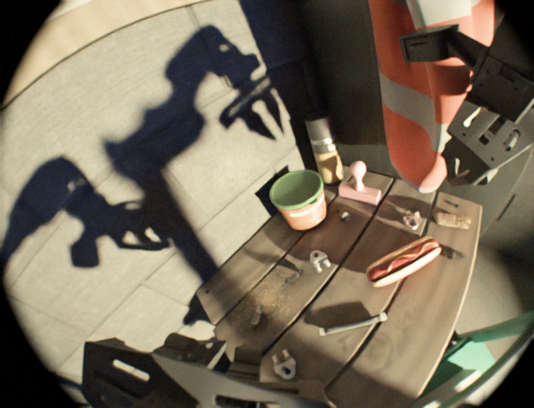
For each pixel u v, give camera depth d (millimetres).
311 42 357
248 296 335
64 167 163
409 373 149
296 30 345
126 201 243
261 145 396
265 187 442
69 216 181
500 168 220
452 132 85
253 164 398
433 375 340
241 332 281
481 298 498
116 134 206
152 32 182
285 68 367
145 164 251
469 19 79
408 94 227
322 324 251
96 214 212
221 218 383
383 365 173
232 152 354
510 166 200
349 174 496
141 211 265
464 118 84
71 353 186
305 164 517
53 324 162
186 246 343
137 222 264
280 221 460
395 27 169
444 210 300
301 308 284
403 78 216
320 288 301
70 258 188
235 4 239
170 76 230
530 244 410
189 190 317
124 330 276
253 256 407
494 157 68
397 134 286
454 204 297
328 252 348
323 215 398
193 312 400
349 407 145
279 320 280
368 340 208
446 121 162
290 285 325
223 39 258
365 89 359
